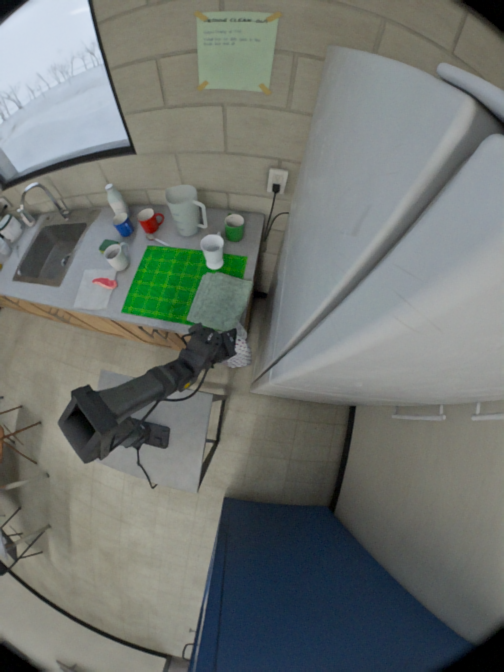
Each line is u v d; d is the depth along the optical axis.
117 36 0.177
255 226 0.934
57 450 1.387
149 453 0.629
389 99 0.079
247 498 1.365
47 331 1.708
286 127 0.531
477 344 0.088
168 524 1.271
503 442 0.319
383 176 0.110
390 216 0.106
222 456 1.463
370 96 0.104
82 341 1.690
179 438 0.649
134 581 1.017
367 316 0.129
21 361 1.606
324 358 0.206
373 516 0.831
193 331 0.595
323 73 0.274
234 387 1.615
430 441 0.684
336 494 1.315
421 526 0.496
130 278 0.852
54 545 1.025
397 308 0.098
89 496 1.288
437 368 0.153
